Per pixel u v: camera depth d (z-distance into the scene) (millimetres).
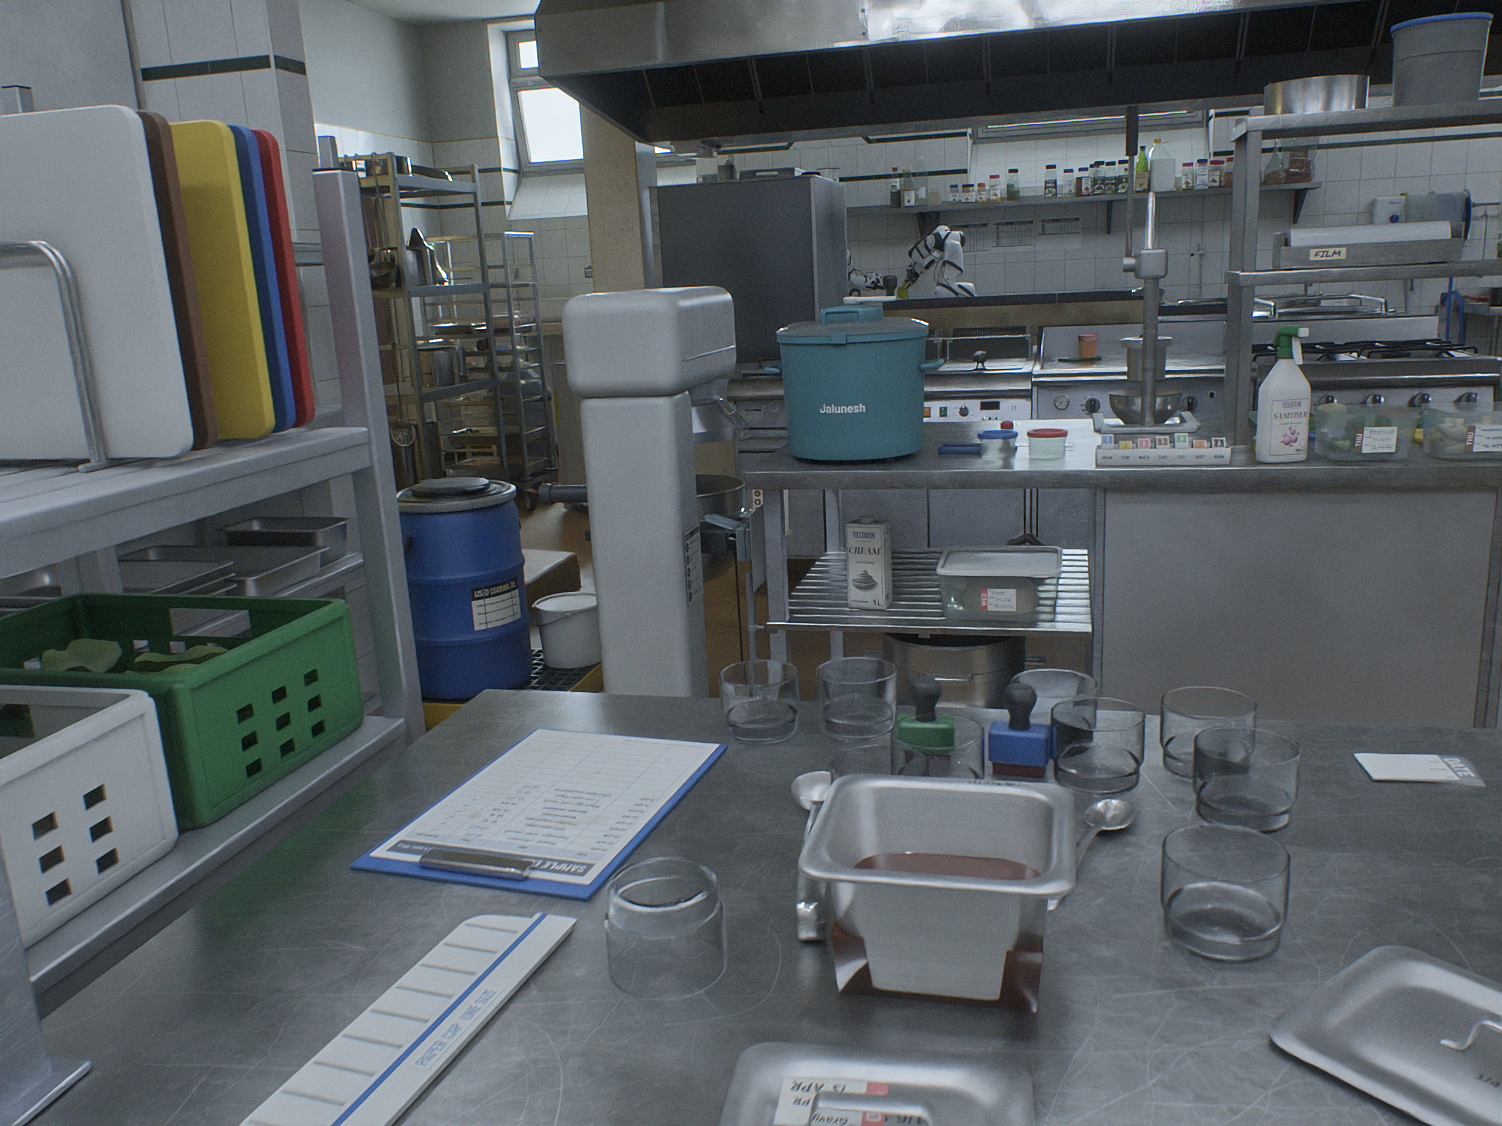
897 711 1319
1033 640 4286
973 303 5509
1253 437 2749
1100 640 2561
